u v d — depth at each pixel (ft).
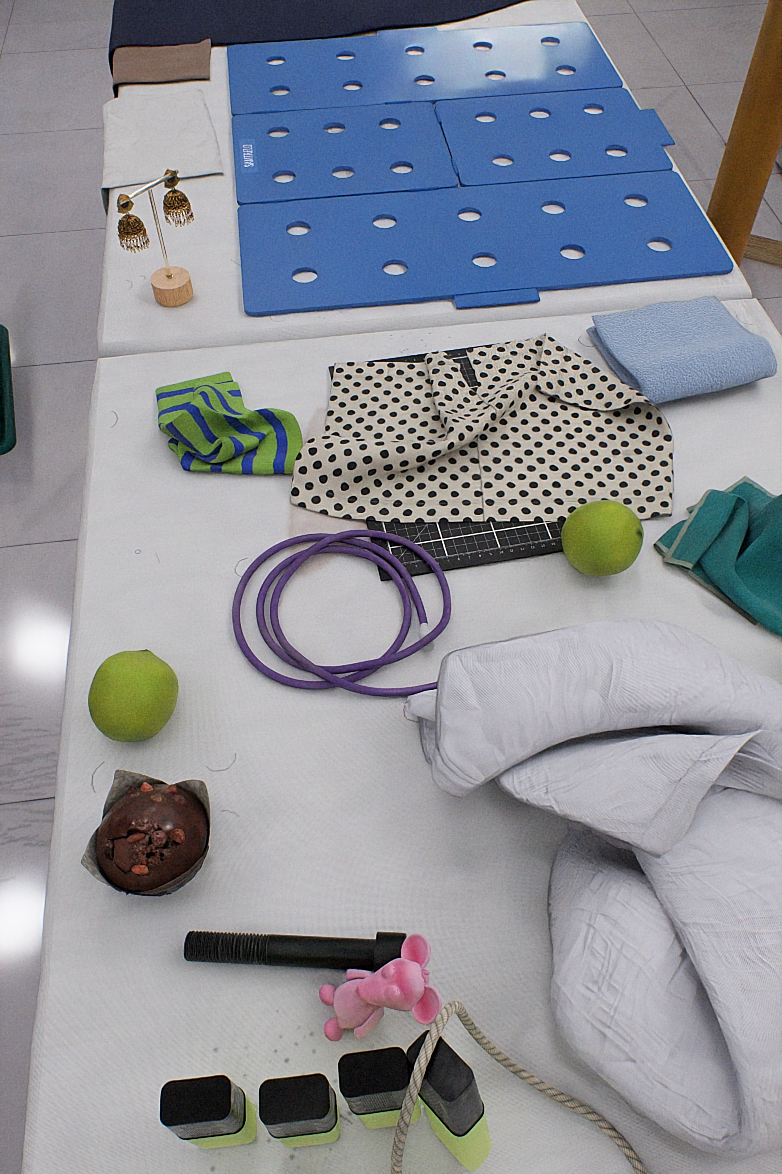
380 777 2.323
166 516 2.858
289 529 2.822
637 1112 1.863
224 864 2.192
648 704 1.975
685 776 1.852
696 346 3.170
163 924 2.108
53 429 7.102
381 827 2.246
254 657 2.510
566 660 2.052
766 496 2.778
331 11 5.038
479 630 2.591
